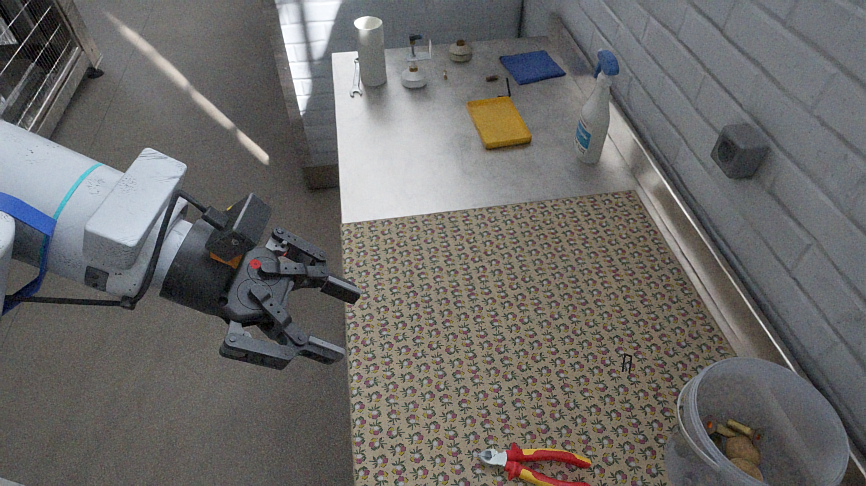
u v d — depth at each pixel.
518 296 1.089
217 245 0.422
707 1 1.031
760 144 0.915
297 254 0.539
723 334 1.026
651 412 0.921
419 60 1.572
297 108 2.298
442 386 0.955
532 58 1.719
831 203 0.807
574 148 1.399
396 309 1.068
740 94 0.972
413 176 1.343
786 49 0.857
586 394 0.944
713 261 1.063
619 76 1.413
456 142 1.437
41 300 0.427
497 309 1.067
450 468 0.859
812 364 0.881
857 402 0.805
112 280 0.428
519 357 0.994
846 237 0.789
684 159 1.167
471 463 0.864
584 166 1.366
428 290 1.100
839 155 0.784
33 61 2.722
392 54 1.756
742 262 1.020
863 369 0.788
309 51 2.124
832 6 0.767
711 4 1.021
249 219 0.420
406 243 1.189
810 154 0.835
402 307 1.072
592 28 1.539
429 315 1.058
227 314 0.463
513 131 1.463
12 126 0.424
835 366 0.836
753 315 0.966
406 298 1.087
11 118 3.015
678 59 1.146
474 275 1.126
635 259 1.154
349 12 2.037
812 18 0.802
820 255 0.839
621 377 0.966
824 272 0.835
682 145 1.168
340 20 2.053
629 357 0.993
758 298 0.989
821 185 0.821
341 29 2.080
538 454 0.854
